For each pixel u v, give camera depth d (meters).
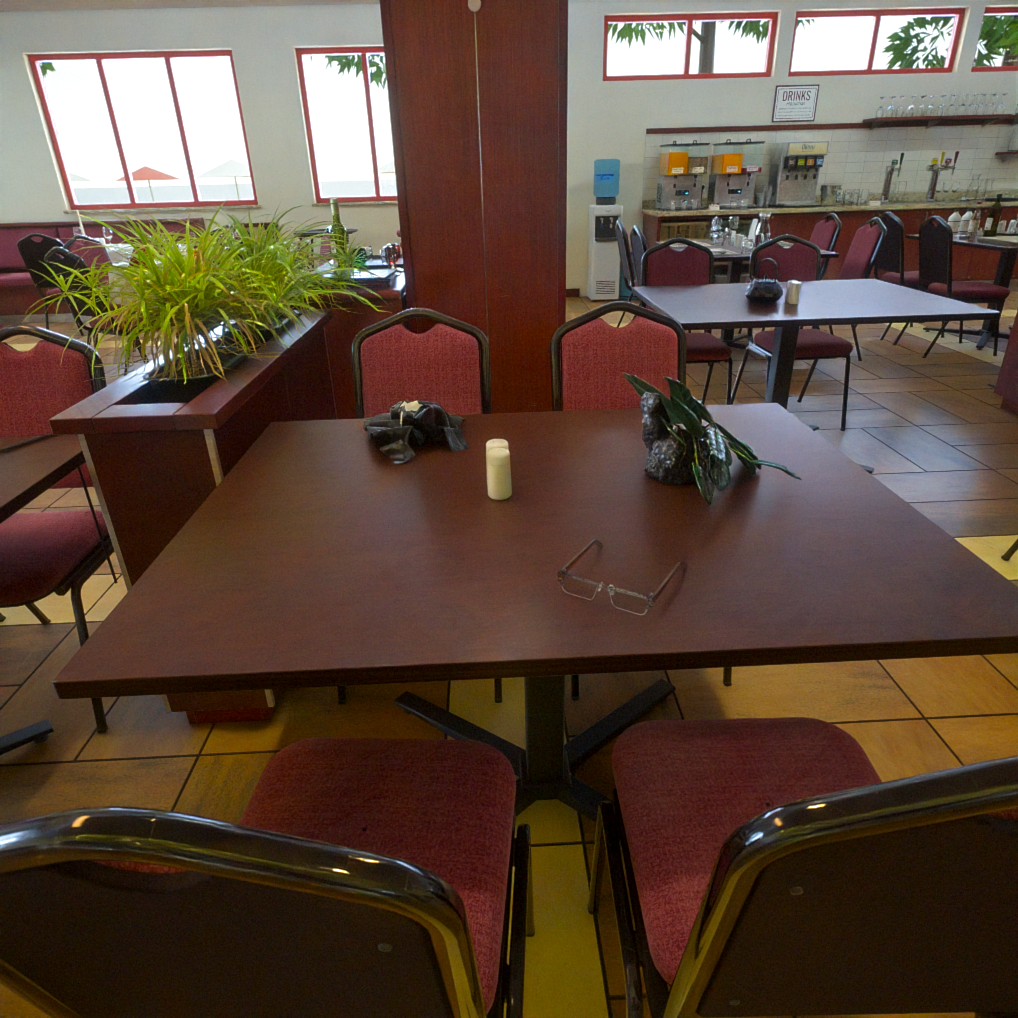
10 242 7.229
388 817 0.948
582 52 6.827
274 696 1.753
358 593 0.961
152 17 6.556
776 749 1.043
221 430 1.479
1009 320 6.079
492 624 0.886
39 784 1.628
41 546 1.699
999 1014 0.745
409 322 2.603
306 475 1.350
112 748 1.726
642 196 7.426
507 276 2.553
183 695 1.715
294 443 1.517
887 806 0.433
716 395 4.287
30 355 1.842
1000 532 2.613
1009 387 3.767
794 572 0.981
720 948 0.561
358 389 1.968
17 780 1.640
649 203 7.439
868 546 1.043
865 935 0.557
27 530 1.775
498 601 0.934
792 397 4.210
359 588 0.973
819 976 0.617
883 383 4.430
